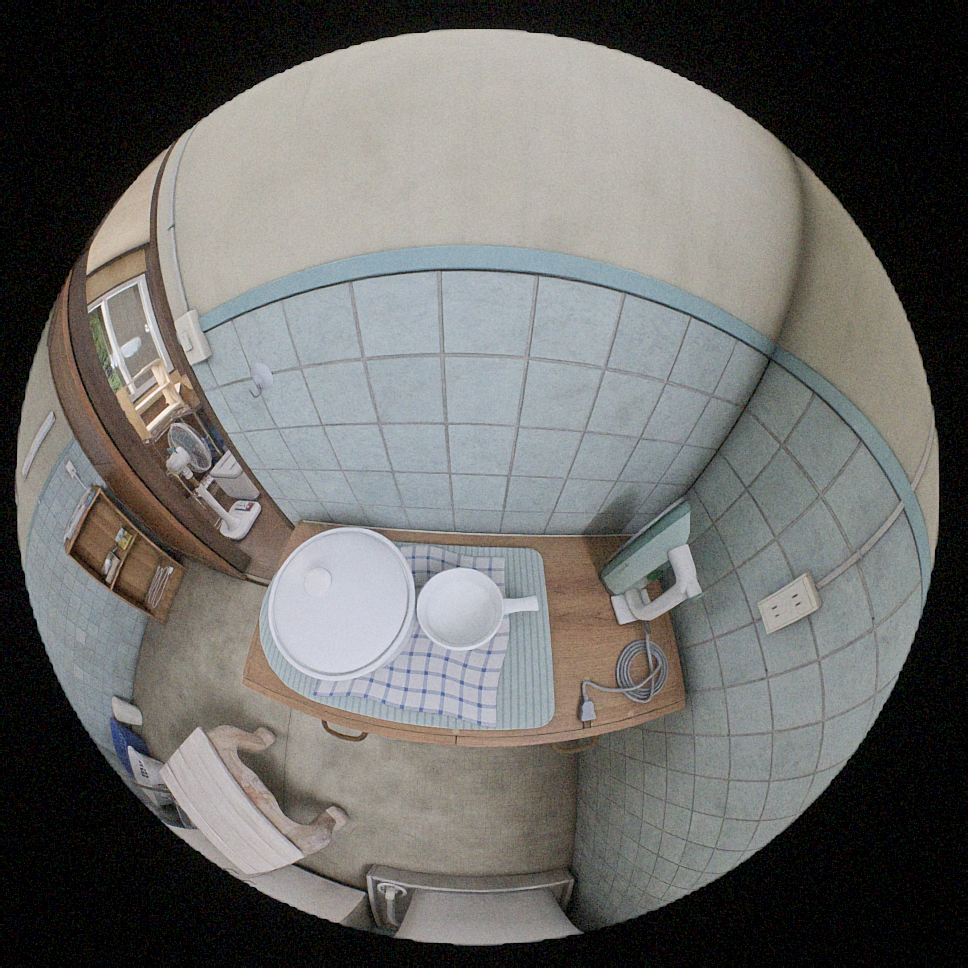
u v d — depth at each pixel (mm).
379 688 323
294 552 365
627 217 141
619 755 430
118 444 342
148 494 511
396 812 450
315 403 331
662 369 271
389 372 301
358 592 304
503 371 299
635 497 475
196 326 187
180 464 833
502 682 344
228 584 1069
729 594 300
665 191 101
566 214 153
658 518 358
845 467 100
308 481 467
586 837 289
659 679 332
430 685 336
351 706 295
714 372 256
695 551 413
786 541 200
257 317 218
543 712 306
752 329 184
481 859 281
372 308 236
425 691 328
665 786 216
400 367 296
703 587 371
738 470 312
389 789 532
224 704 594
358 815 401
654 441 365
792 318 136
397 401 334
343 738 301
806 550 160
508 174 124
